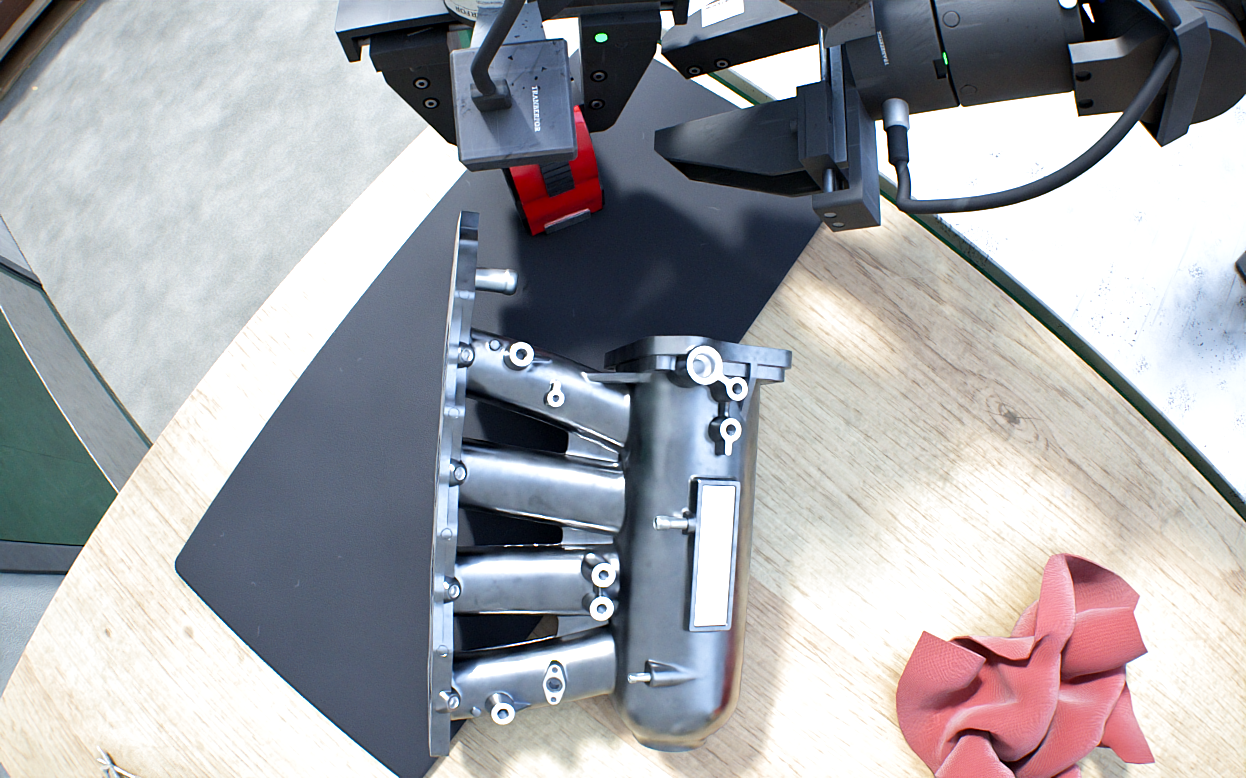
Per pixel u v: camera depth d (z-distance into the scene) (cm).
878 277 39.0
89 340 129.9
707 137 29.2
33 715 32.6
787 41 29.8
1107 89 20.8
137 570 35.1
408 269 38.6
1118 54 19.2
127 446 113.7
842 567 35.5
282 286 38.9
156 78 145.3
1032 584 35.1
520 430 36.7
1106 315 39.9
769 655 34.5
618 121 40.7
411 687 33.7
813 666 34.3
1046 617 29.7
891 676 34.2
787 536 35.8
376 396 37.0
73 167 140.2
